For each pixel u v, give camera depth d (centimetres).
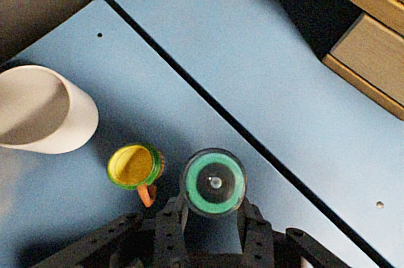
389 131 33.4
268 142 33.7
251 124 34.4
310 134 33.7
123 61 37.8
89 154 34.3
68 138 29.6
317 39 37.2
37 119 34.9
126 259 11.8
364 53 29.9
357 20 27.8
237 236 30.8
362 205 31.2
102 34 39.1
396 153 32.6
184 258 8.0
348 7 38.3
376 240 30.2
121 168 31.2
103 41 38.8
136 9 40.0
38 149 28.7
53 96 35.3
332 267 9.7
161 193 32.5
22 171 34.1
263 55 37.0
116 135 34.9
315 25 37.8
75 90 29.7
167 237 9.6
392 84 30.3
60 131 27.7
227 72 36.6
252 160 33.1
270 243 9.9
